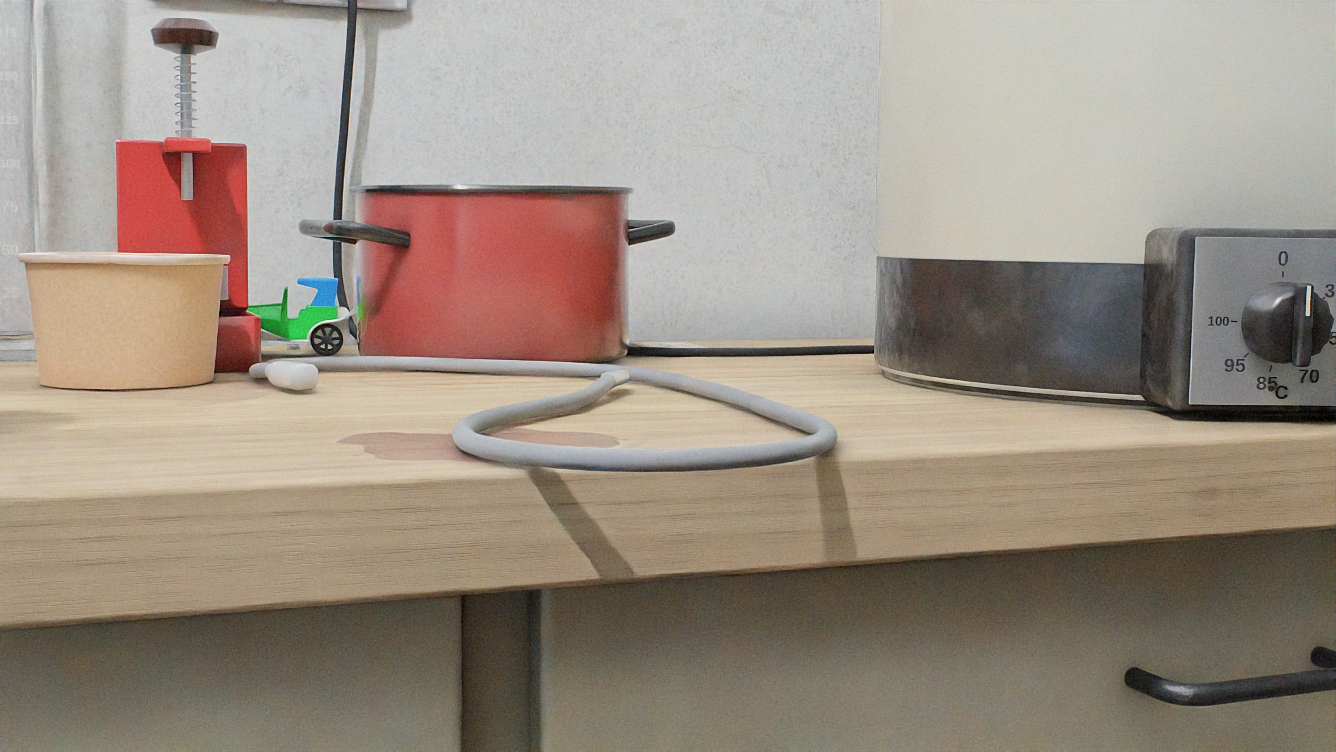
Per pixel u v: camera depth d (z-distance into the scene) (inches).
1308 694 26.59
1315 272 25.20
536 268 32.88
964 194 29.19
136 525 17.64
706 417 25.26
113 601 17.62
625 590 21.63
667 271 45.21
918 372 30.72
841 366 35.93
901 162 31.17
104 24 38.91
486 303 32.70
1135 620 25.05
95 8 38.80
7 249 34.52
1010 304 28.48
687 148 45.13
